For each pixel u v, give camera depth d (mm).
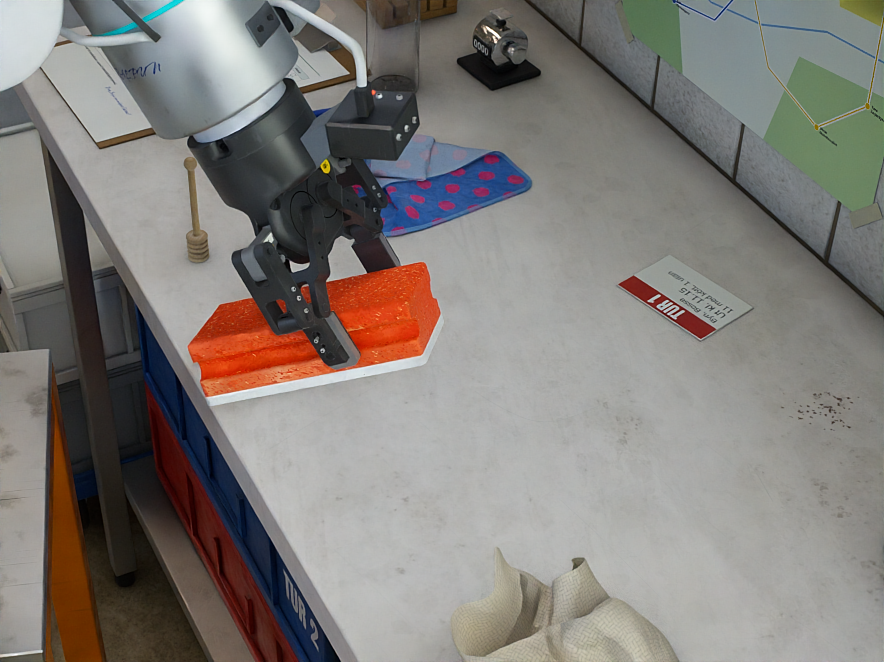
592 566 1185
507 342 1386
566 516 1224
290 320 925
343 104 905
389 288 979
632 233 1517
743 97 1530
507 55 1705
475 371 1354
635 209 1548
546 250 1492
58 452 1507
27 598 1238
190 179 1412
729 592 1168
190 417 1911
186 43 859
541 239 1506
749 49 1499
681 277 1462
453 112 1679
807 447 1291
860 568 1189
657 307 1426
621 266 1476
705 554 1197
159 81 872
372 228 1005
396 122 882
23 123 2406
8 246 2124
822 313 1429
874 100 1354
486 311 1419
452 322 1405
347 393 1328
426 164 1575
